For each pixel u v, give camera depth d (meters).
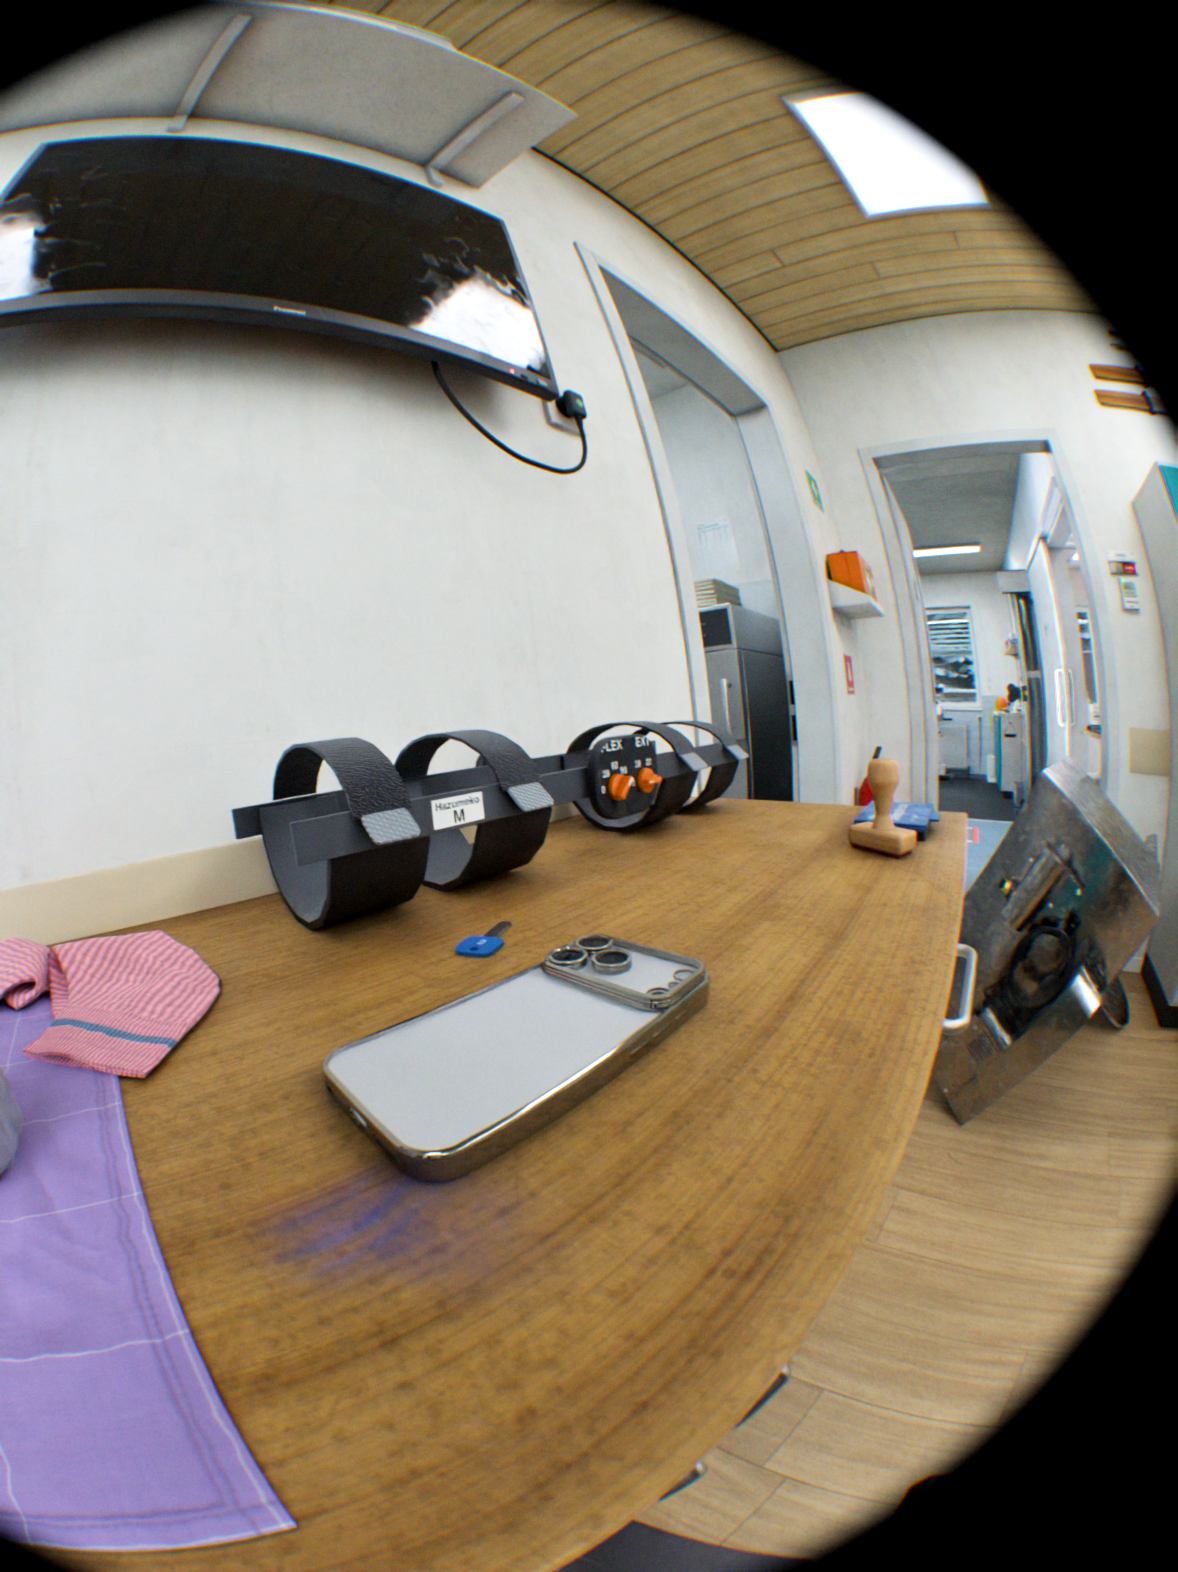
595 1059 0.165
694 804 0.583
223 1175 0.134
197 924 0.395
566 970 0.223
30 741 0.351
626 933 0.293
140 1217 0.110
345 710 0.506
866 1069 0.129
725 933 0.267
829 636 1.378
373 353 0.483
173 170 0.223
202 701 0.431
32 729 0.351
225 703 0.443
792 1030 0.166
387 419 0.503
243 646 0.447
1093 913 0.469
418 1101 0.156
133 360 0.341
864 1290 0.460
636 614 0.751
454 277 0.444
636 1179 0.118
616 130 0.483
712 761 0.539
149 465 0.376
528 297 0.512
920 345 0.892
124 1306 0.076
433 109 0.306
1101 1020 0.596
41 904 0.357
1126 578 0.484
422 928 0.347
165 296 0.281
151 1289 0.084
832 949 0.217
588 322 0.701
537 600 0.635
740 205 0.670
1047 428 0.557
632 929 0.297
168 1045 0.208
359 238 0.369
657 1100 0.151
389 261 0.394
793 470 1.294
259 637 0.454
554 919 0.333
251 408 0.419
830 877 0.312
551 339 0.645
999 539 2.725
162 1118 0.161
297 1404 0.058
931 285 0.567
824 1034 0.156
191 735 0.428
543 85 0.340
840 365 1.282
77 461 0.337
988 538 2.813
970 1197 0.495
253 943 0.346
